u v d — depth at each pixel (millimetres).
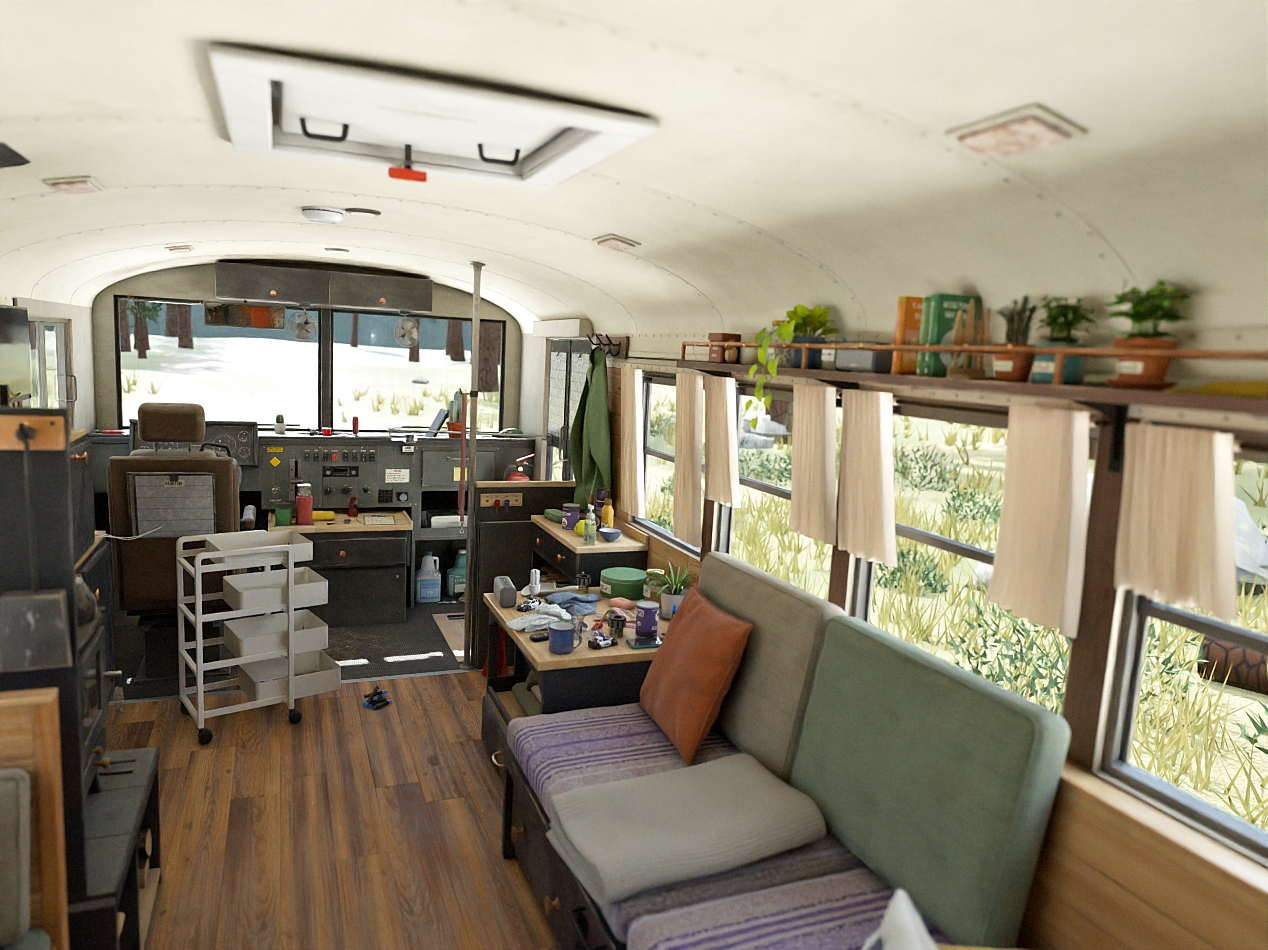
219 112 1553
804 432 2395
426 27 1119
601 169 1843
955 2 908
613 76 1262
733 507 2819
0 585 1572
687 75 1224
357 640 4385
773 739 2182
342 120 1619
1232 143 1079
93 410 4517
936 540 2054
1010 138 1199
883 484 2091
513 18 1073
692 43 1106
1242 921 1271
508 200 2330
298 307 4898
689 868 1741
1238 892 1270
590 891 1740
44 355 3678
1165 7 849
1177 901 1363
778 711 2182
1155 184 1238
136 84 1362
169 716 3410
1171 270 1409
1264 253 1261
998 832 1539
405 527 4580
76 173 1993
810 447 2360
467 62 1250
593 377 3848
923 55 1046
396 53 1225
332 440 4660
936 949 1209
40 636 1568
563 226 2591
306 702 3610
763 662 2272
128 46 1186
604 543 3515
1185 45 909
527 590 3278
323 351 4962
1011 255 1641
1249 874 1306
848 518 2235
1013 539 1722
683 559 3237
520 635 2799
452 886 2439
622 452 3682
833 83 1177
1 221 2362
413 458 4852
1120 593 1559
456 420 5031
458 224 2860
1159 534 1440
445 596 5232
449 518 5018
